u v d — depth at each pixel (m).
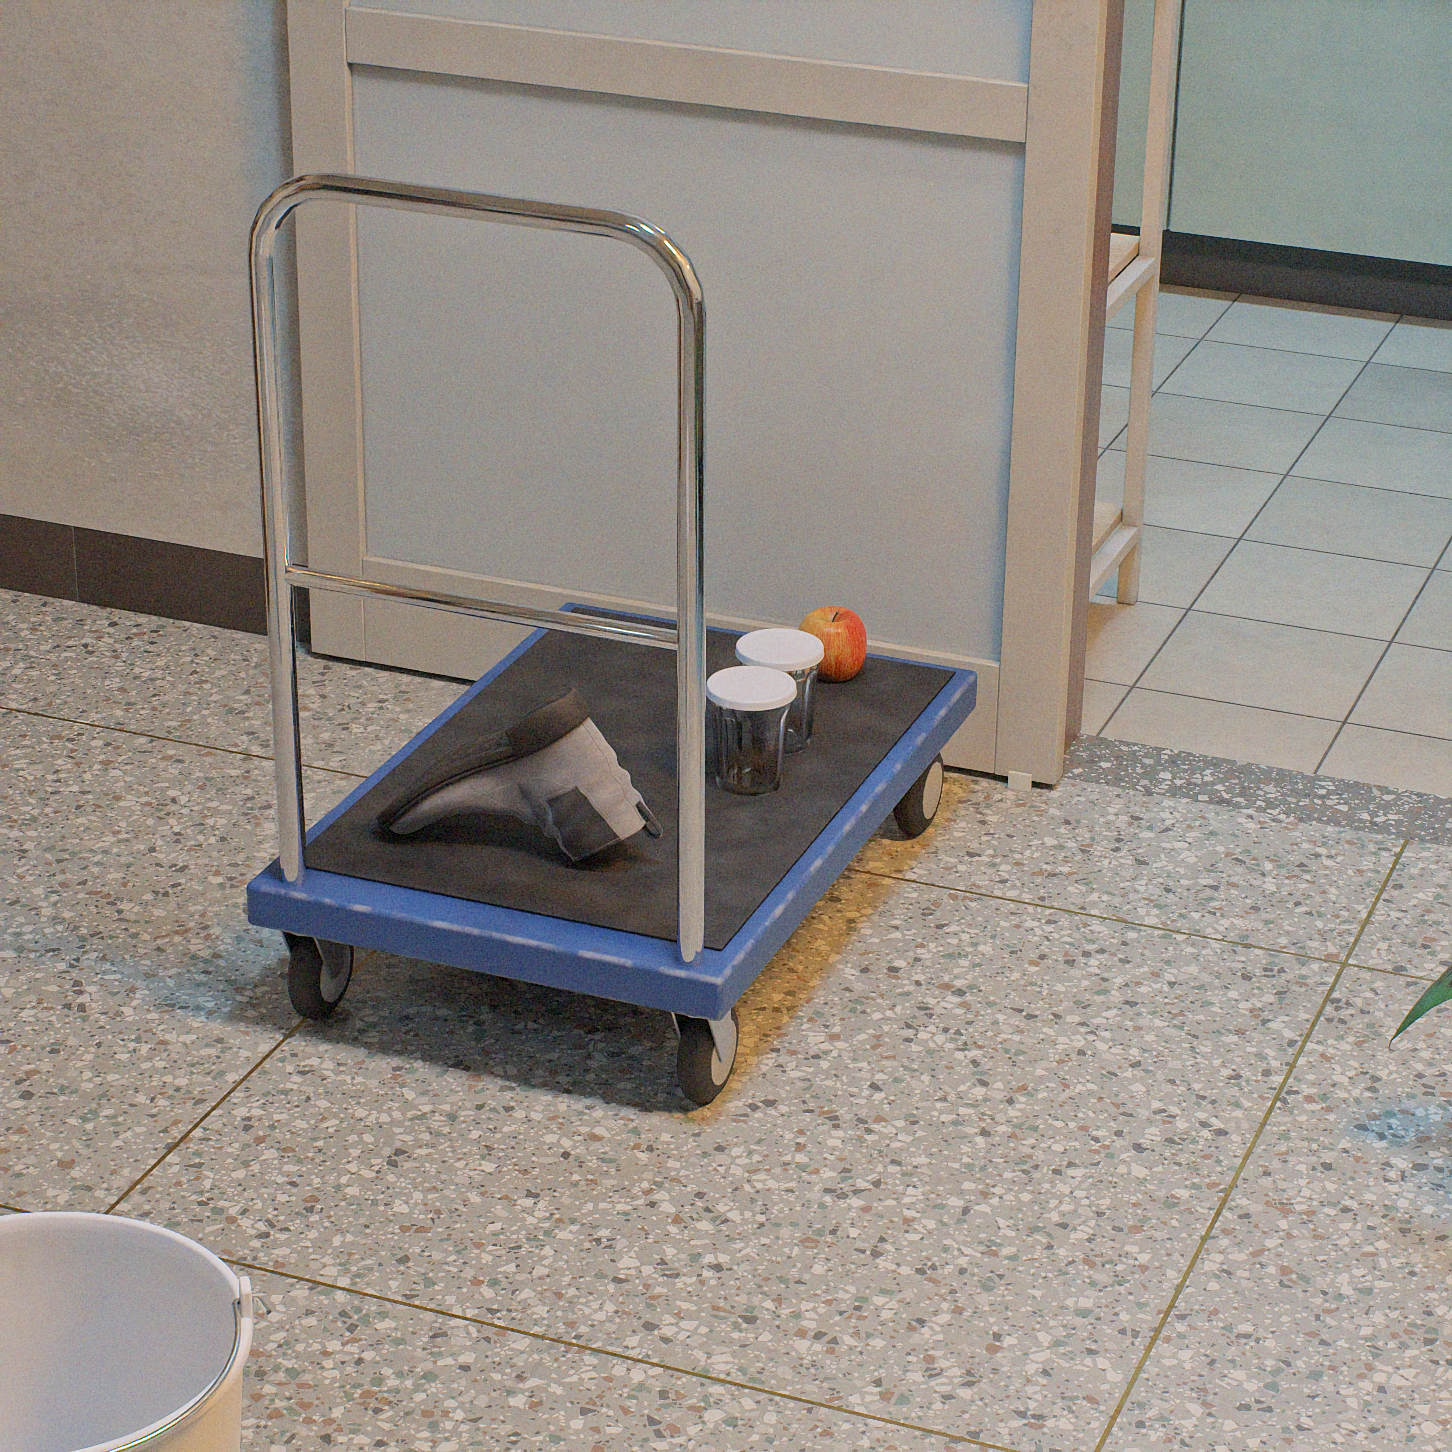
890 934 3.662
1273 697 4.203
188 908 3.692
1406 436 5.001
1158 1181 3.246
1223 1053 3.454
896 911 3.707
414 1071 3.402
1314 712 4.166
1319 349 5.330
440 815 3.430
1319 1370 2.985
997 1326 3.036
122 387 4.259
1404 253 5.379
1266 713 4.162
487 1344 3.002
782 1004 3.528
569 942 3.288
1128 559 4.422
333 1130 3.305
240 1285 2.535
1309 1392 2.957
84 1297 2.673
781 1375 2.968
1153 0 5.371
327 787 3.951
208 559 4.310
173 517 4.305
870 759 3.641
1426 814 3.929
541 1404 2.927
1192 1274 3.111
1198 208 5.470
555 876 3.400
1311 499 4.779
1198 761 4.042
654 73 3.805
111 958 3.594
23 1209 3.178
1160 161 4.210
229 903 3.703
